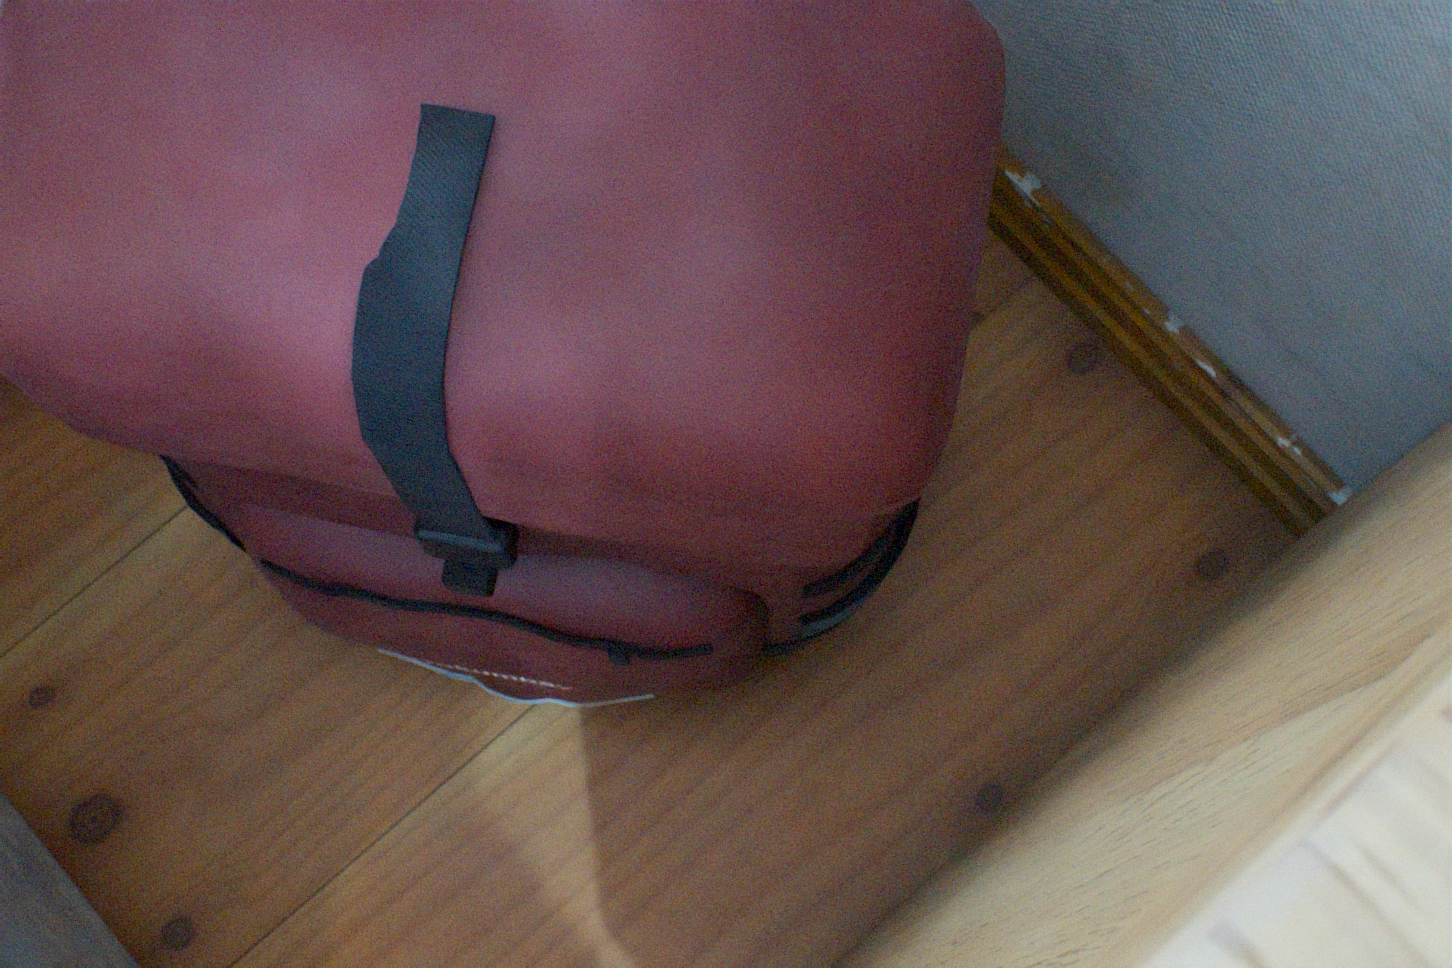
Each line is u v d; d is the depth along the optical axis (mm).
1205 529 968
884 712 946
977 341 995
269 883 928
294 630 959
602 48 536
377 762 942
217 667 955
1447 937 91
